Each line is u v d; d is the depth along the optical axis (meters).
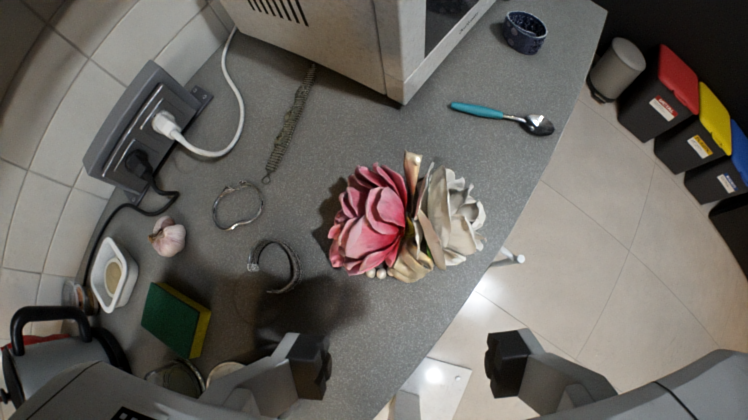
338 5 0.234
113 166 0.295
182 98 0.362
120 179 0.316
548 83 0.349
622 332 1.005
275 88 0.395
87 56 0.239
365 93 0.374
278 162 0.362
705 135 0.752
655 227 1.080
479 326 1.114
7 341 0.213
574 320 1.060
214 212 0.358
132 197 0.385
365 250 0.257
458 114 0.352
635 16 0.845
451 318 0.302
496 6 0.391
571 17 0.374
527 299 1.111
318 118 0.373
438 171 0.254
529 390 0.071
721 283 0.916
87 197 0.360
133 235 0.376
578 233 1.139
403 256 0.279
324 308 0.320
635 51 0.925
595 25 0.367
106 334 0.330
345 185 0.348
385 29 0.233
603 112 1.244
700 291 0.948
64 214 0.323
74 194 0.330
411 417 0.847
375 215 0.240
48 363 0.191
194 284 0.344
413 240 0.323
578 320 1.057
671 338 0.936
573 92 0.342
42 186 0.260
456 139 0.345
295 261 0.335
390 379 0.294
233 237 0.351
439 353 1.110
